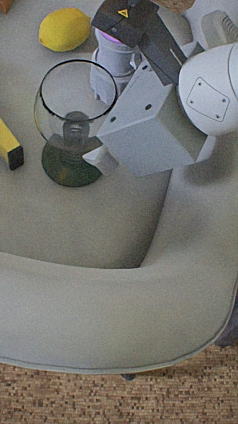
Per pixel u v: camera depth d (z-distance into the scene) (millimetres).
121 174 787
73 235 751
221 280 573
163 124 574
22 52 844
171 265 549
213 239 632
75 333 389
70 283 404
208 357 1193
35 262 466
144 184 786
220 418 1147
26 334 384
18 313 384
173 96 589
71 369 398
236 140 696
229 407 1157
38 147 789
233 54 541
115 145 620
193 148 595
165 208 761
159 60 574
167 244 668
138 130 591
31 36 857
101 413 1133
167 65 575
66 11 817
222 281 574
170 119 581
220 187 672
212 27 600
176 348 430
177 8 1522
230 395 1167
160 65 578
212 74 551
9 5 874
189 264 545
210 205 663
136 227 763
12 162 753
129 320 401
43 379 1149
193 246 621
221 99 550
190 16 920
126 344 399
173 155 598
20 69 832
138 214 770
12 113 804
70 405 1134
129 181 785
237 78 534
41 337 385
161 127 576
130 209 771
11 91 817
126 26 547
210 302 498
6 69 830
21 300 386
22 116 803
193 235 647
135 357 407
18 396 1132
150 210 774
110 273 470
